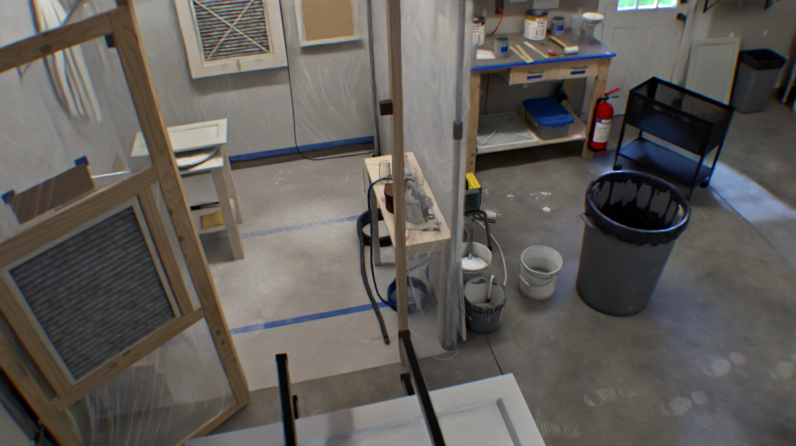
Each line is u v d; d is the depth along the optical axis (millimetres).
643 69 4983
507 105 4875
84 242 1879
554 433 2759
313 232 3987
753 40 5064
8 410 1980
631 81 5027
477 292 3351
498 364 3098
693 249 3784
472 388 1261
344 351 3181
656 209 3311
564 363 3089
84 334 2016
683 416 2799
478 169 4562
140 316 2185
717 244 3818
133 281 2099
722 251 3761
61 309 1907
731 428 2727
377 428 1196
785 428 2702
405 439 1167
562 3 4416
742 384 2929
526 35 4312
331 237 3943
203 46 3864
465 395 1247
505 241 3885
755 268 3623
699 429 2735
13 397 2052
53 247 1808
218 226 3677
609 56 4108
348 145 4750
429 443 1159
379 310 3392
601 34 4665
